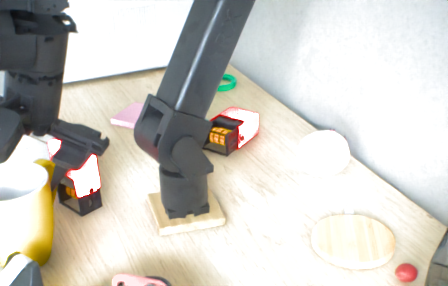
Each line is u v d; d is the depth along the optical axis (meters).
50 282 0.691
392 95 0.860
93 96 1.130
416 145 0.839
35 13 0.541
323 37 0.982
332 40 0.961
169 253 0.734
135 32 1.250
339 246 0.725
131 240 0.757
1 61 0.553
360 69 0.913
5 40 0.543
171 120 0.685
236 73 1.222
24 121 0.622
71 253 0.735
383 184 0.864
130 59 1.276
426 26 0.767
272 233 0.767
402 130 0.858
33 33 0.557
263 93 1.137
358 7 0.882
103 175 0.890
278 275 0.699
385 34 0.842
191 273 0.703
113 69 1.271
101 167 0.909
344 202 0.825
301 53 1.055
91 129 0.666
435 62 0.768
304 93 1.078
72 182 0.780
